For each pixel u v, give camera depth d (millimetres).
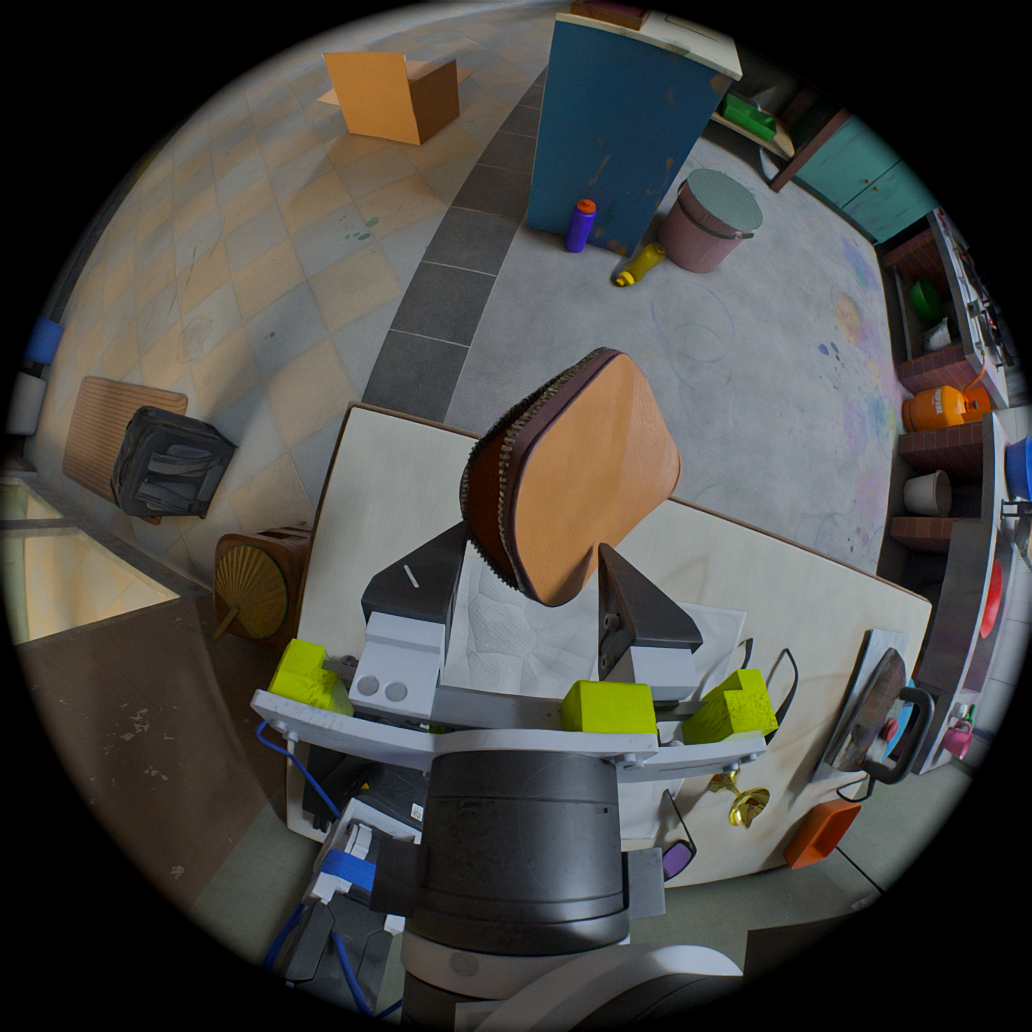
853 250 1284
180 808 282
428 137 1105
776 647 394
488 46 1110
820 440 1254
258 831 330
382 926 151
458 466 364
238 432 1096
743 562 388
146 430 679
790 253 1243
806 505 1250
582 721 84
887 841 403
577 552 157
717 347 1212
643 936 301
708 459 1213
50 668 295
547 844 59
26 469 883
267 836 330
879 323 1294
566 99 564
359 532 358
